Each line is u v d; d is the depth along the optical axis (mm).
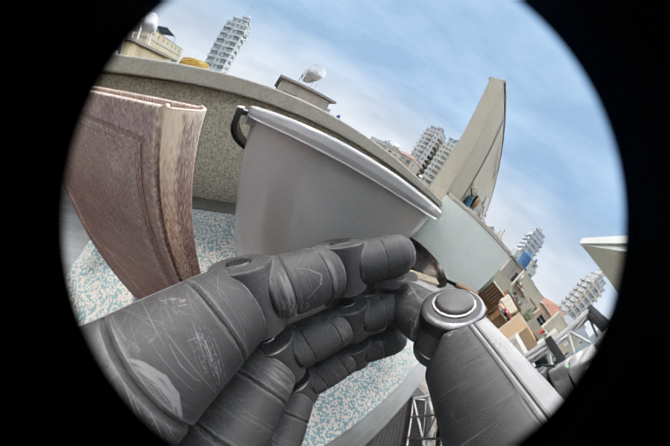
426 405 349
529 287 2852
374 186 90
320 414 87
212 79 138
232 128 119
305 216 104
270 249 128
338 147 72
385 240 66
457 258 899
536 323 1962
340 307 65
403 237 69
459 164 931
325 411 93
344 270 55
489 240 726
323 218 103
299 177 91
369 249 62
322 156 83
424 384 690
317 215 102
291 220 107
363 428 76
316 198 96
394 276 64
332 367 53
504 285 3942
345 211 100
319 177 89
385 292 75
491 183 2094
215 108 196
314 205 99
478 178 1323
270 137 87
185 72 89
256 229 124
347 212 100
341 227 107
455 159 956
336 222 105
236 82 174
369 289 88
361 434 67
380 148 474
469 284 786
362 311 62
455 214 952
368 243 65
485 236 754
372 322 62
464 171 974
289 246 120
